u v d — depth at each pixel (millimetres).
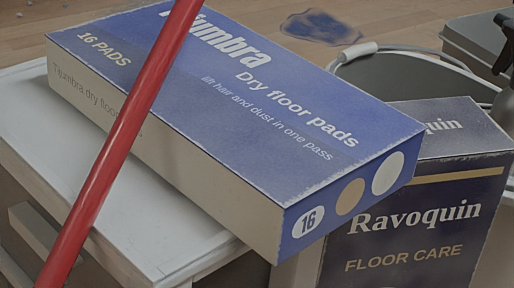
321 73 708
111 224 594
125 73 671
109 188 580
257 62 714
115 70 674
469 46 1339
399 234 778
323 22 1961
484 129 779
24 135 686
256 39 757
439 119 787
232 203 579
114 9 1903
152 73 582
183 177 621
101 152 577
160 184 645
